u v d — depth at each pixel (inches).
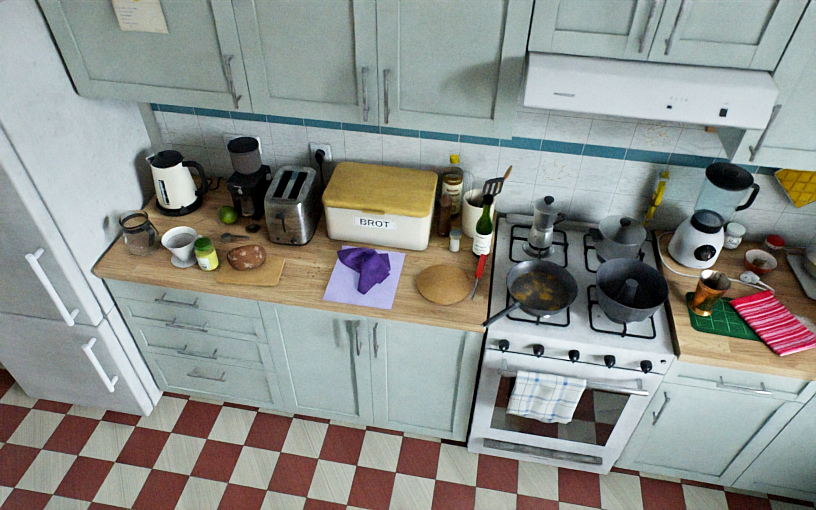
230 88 68.71
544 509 92.15
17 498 92.83
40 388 101.19
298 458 98.09
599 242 81.53
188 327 84.98
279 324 83.41
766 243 83.58
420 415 93.62
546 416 80.65
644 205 85.42
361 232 83.42
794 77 56.44
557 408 79.35
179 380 99.90
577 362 75.70
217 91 69.69
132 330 91.07
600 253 81.97
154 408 104.84
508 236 87.81
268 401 99.34
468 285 78.44
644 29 54.42
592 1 55.21
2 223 71.65
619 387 74.26
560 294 76.53
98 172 80.13
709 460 87.69
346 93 66.76
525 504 92.72
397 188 82.55
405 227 81.25
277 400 97.92
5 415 103.62
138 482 94.78
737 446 83.93
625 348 72.42
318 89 67.05
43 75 68.40
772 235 83.60
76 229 77.23
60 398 102.54
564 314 76.45
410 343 81.04
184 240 82.07
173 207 88.31
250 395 99.04
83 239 78.85
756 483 89.19
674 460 89.42
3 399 106.01
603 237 80.28
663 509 92.36
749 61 56.14
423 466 97.26
